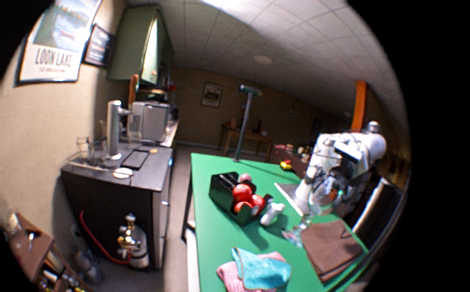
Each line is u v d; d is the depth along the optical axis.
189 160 3.436
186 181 2.562
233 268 0.323
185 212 1.298
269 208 0.518
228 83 3.986
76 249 0.572
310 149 3.561
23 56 0.152
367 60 0.497
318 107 4.227
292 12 0.601
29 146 0.362
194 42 1.847
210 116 4.291
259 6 0.693
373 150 0.303
